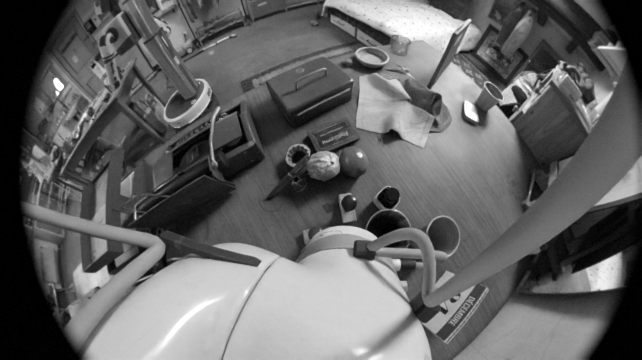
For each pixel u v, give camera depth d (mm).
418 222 373
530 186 386
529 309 190
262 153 405
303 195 397
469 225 365
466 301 223
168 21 1502
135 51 1413
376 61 576
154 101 1210
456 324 197
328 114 484
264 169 420
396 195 328
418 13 1516
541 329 116
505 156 443
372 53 595
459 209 382
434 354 244
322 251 98
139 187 365
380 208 366
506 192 395
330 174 359
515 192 394
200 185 270
